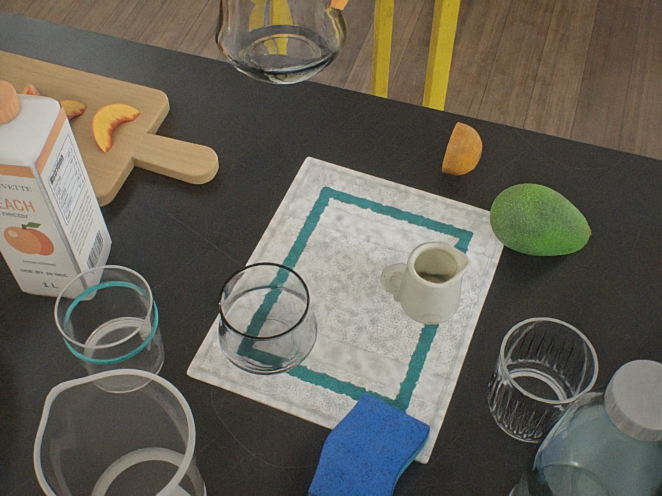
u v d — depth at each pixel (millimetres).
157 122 951
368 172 922
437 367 777
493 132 958
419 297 773
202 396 763
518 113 2257
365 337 795
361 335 796
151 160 908
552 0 2539
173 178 916
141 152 915
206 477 718
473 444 736
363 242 861
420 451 728
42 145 670
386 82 1890
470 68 2361
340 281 833
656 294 829
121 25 2466
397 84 2322
